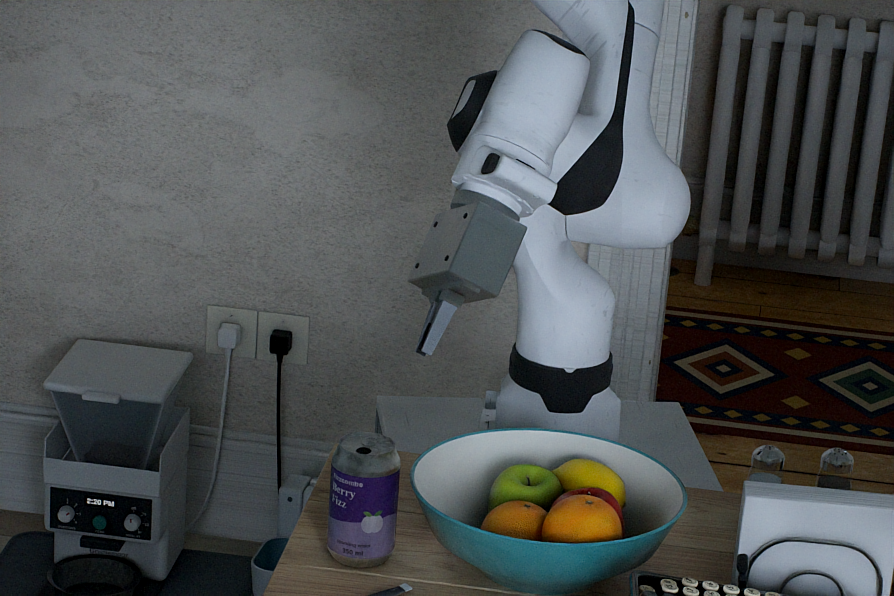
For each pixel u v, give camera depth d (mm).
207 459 4148
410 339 4039
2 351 4142
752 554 2396
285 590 2404
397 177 3939
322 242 3997
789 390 4981
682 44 3779
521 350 2938
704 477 3007
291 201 3978
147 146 3975
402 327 4033
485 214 2447
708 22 5476
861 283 5610
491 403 3001
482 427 3071
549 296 2886
